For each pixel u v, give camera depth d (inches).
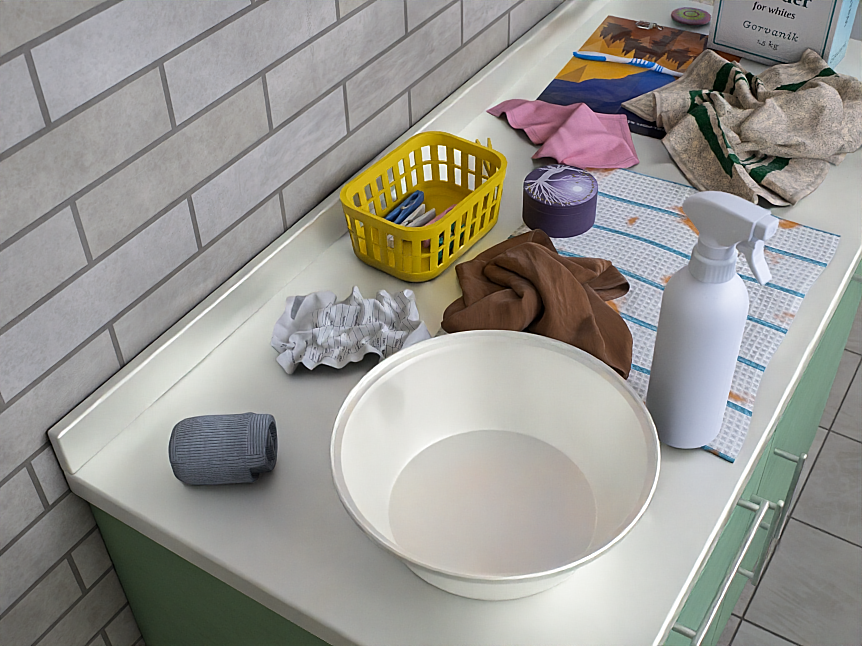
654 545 31.88
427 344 34.17
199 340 37.94
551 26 54.84
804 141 45.58
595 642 29.43
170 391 37.38
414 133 46.44
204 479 33.33
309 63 38.84
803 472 77.10
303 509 33.26
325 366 38.17
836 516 73.97
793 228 43.63
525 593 29.96
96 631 39.71
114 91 30.97
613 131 49.75
